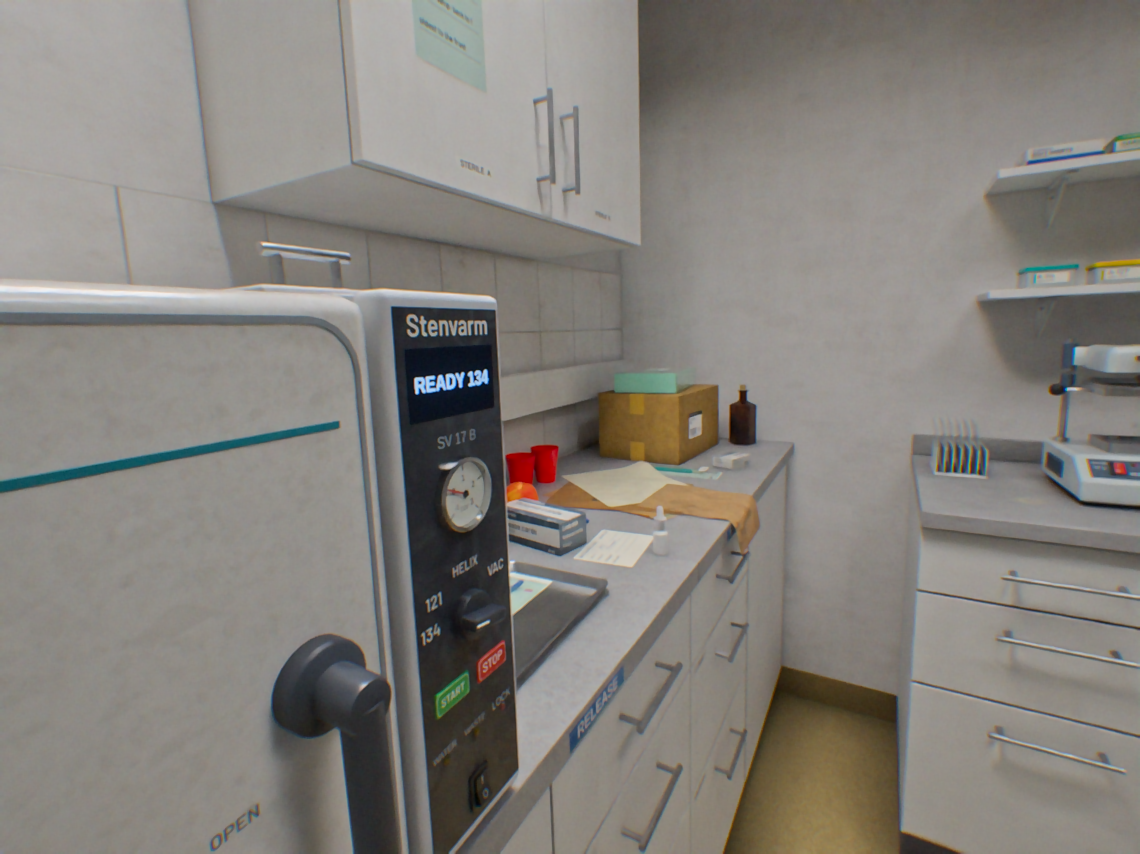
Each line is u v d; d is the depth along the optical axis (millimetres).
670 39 1847
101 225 699
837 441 1764
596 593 776
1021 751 1143
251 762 262
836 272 1697
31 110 643
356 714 258
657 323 2010
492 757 425
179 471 229
